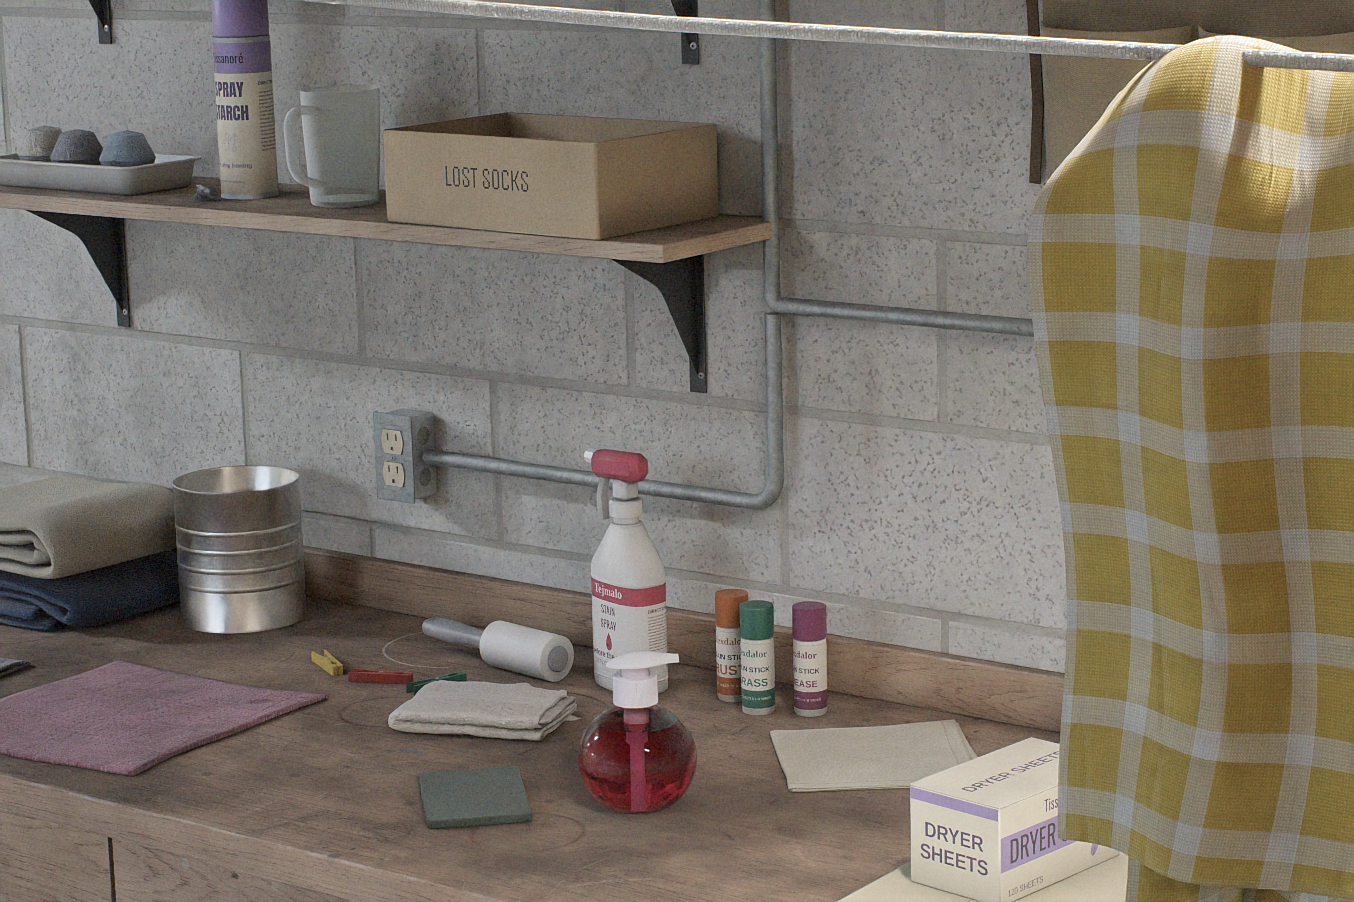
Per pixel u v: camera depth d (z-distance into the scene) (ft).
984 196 9.859
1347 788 3.382
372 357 11.665
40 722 10.369
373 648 11.234
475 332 11.309
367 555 11.872
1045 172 9.705
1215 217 3.296
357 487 11.832
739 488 10.696
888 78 9.997
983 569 10.139
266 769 9.827
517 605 11.339
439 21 11.141
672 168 10.189
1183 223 3.322
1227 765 3.402
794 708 10.288
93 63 12.290
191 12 11.908
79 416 12.746
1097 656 3.529
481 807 9.297
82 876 9.897
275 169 11.335
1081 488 3.502
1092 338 3.453
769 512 10.635
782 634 10.606
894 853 8.880
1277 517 3.379
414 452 11.427
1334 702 3.388
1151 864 3.464
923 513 10.244
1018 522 10.021
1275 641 3.395
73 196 11.497
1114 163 3.382
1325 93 3.330
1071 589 3.536
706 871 8.770
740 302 10.541
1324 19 8.948
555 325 11.067
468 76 11.097
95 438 12.711
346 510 11.892
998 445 10.012
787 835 9.060
